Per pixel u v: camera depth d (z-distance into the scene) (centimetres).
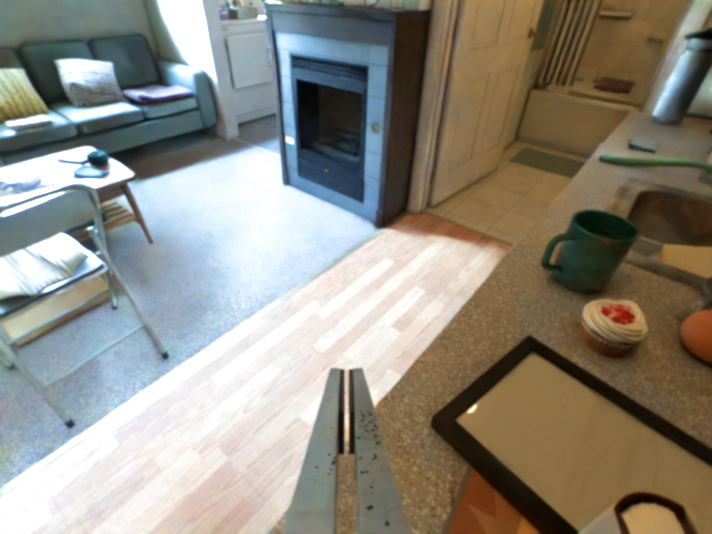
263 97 397.9
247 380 148.2
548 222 69.3
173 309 178.4
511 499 31.5
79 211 115.8
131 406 138.4
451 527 30.7
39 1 288.6
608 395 38.3
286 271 202.3
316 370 152.4
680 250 76.8
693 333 43.7
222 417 135.7
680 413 39.3
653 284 55.8
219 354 158.0
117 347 160.0
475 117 246.2
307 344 163.0
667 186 81.3
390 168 218.3
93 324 170.1
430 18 189.5
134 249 215.9
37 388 122.4
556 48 312.2
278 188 279.4
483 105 246.5
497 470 32.4
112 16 326.7
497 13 211.2
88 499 114.1
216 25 306.2
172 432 131.0
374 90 197.5
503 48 232.6
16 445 126.6
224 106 340.3
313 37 206.7
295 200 265.2
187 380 147.7
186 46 331.8
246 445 127.9
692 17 132.1
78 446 126.7
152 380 147.5
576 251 51.2
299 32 210.2
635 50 336.8
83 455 124.4
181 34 328.3
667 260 77.4
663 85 144.8
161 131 314.3
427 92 207.2
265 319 174.2
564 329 48.4
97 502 113.5
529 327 48.5
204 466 122.3
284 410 138.3
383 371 152.5
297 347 161.6
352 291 190.5
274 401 141.1
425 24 188.3
